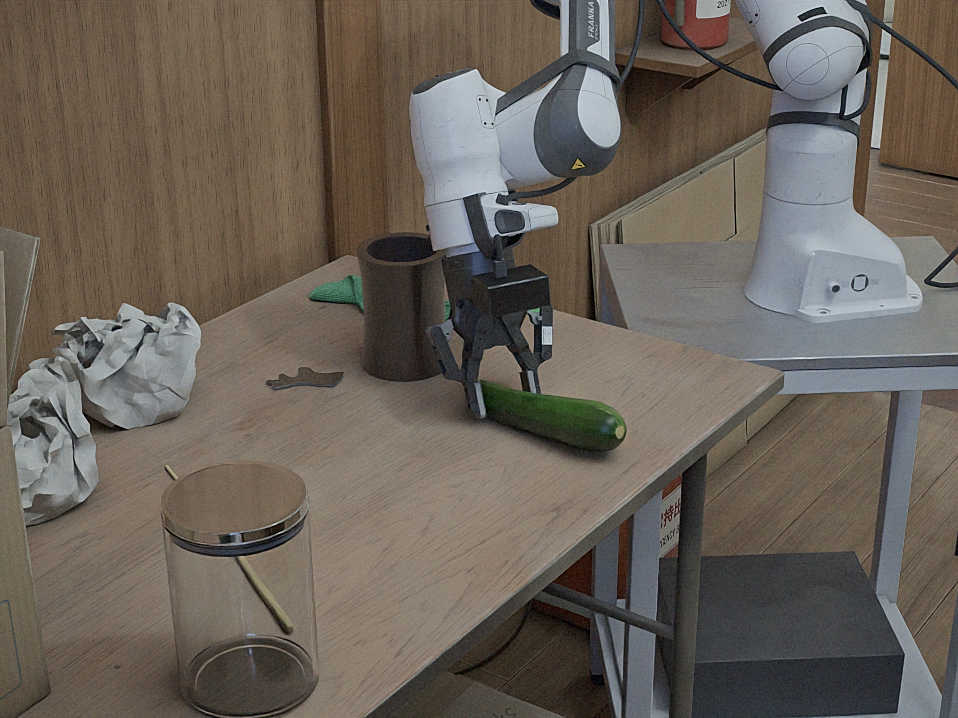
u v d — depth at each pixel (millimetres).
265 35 1942
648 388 1748
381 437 1652
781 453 3189
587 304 2772
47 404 1504
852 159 1955
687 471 1775
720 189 2983
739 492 3051
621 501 1531
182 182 1887
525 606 2712
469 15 2278
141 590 1399
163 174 1858
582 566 2589
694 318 1998
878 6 3202
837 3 1841
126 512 1520
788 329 1965
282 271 2077
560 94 1612
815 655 2158
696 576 1833
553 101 1610
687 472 1776
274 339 1874
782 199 1970
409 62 2190
